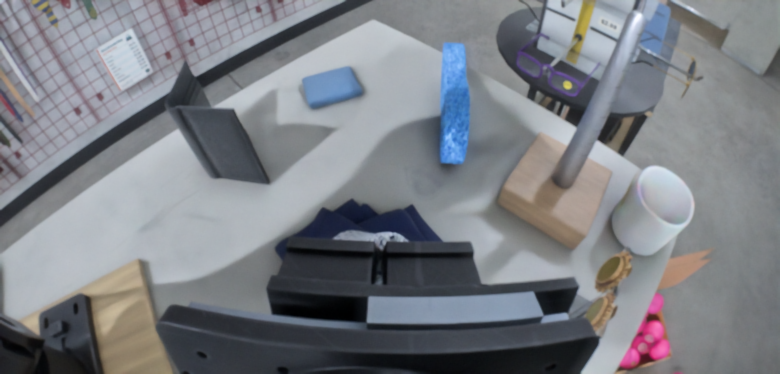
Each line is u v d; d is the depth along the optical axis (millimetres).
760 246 875
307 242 97
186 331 63
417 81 453
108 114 1677
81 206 357
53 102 1383
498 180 335
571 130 368
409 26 2285
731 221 1009
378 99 436
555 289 71
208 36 1890
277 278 80
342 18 2447
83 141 1630
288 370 65
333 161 374
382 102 431
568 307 73
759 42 1558
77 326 234
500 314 66
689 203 221
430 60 483
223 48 1960
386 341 62
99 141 1703
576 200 274
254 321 66
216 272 294
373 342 62
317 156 381
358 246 95
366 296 75
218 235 322
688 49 1924
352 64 493
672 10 2356
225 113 285
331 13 2414
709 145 1318
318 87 445
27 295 268
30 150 1402
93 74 1512
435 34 2190
